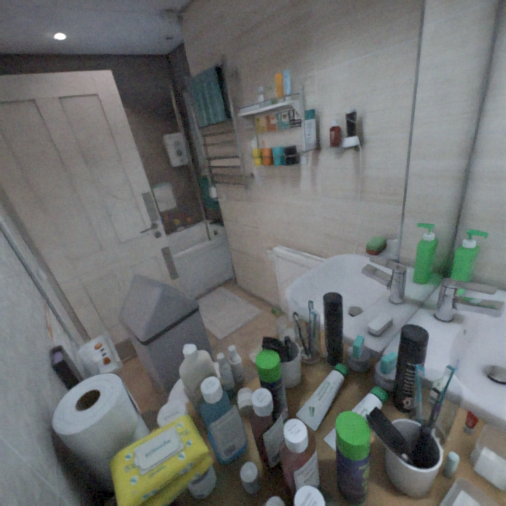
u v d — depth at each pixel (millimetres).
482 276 921
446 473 501
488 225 851
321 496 336
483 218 853
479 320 835
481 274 920
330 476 537
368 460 433
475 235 812
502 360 797
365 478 452
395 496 494
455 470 513
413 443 530
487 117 754
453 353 723
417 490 473
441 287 769
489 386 736
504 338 840
